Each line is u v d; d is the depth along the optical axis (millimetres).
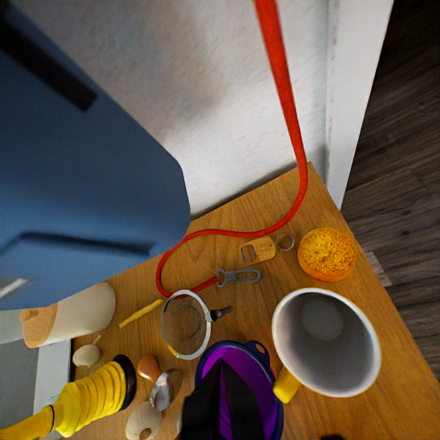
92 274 151
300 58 190
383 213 890
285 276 296
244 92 207
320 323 254
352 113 255
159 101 193
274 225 313
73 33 136
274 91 215
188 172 301
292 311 251
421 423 197
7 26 71
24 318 360
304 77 209
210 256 371
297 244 298
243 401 130
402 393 209
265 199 343
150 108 197
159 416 326
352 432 220
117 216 112
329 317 251
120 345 432
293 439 244
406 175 882
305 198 309
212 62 174
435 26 970
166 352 368
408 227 835
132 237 132
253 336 298
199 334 343
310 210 301
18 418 1242
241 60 179
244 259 333
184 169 292
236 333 312
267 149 299
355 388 152
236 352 301
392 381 214
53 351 525
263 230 321
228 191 383
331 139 293
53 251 102
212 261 366
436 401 196
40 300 182
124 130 130
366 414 218
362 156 990
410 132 914
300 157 216
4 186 70
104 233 115
